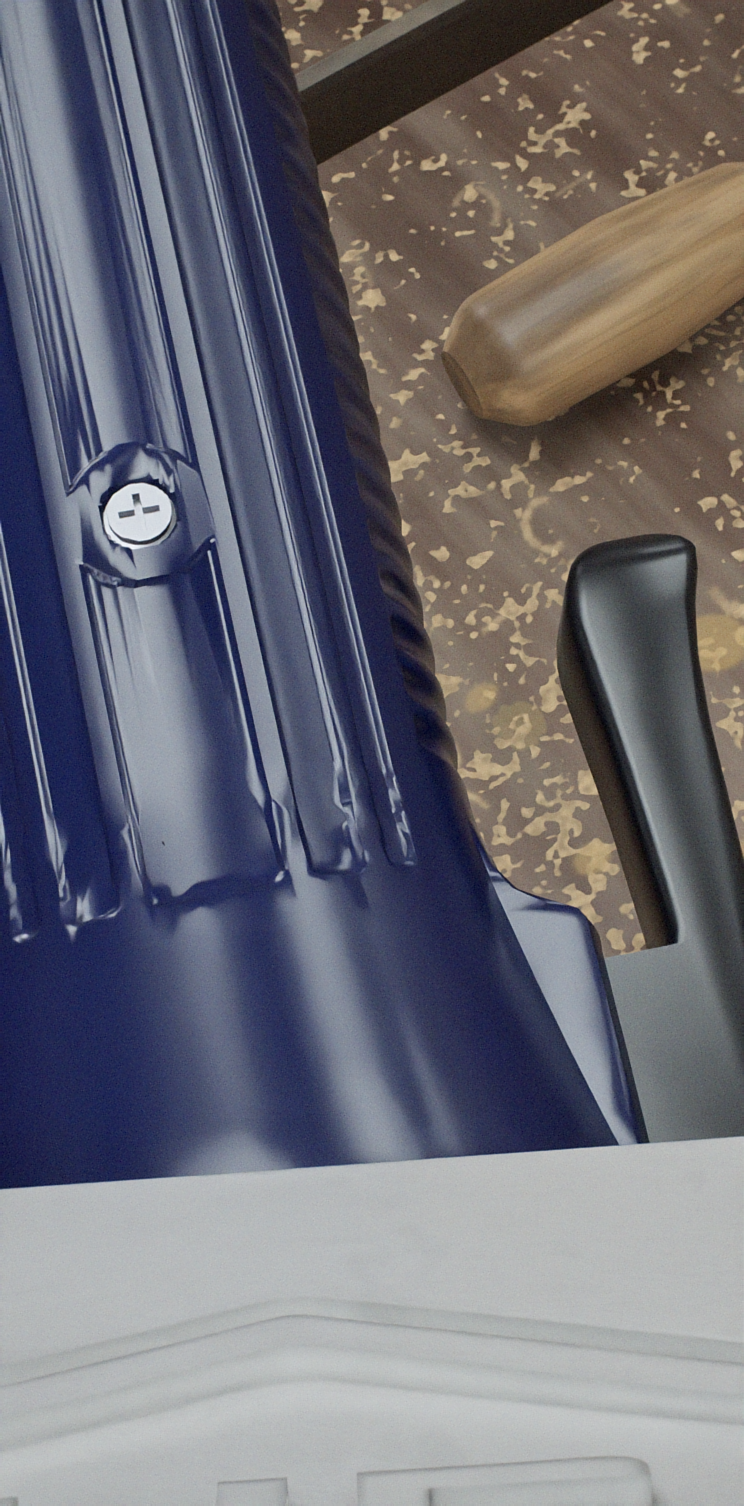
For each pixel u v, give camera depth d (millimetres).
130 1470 94
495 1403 98
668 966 202
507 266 681
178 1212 118
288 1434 96
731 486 642
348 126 566
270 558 200
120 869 190
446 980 189
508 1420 96
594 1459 89
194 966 186
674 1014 201
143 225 208
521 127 701
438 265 685
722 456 646
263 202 214
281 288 211
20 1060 188
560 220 685
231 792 193
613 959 202
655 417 654
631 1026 200
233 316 208
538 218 687
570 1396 97
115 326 205
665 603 211
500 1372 98
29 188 209
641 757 207
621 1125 194
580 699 214
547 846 607
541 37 575
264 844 191
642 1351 101
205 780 193
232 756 194
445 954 191
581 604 211
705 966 202
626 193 686
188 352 204
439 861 196
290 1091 181
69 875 192
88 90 212
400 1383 100
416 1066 184
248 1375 101
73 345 204
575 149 695
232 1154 179
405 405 667
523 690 626
